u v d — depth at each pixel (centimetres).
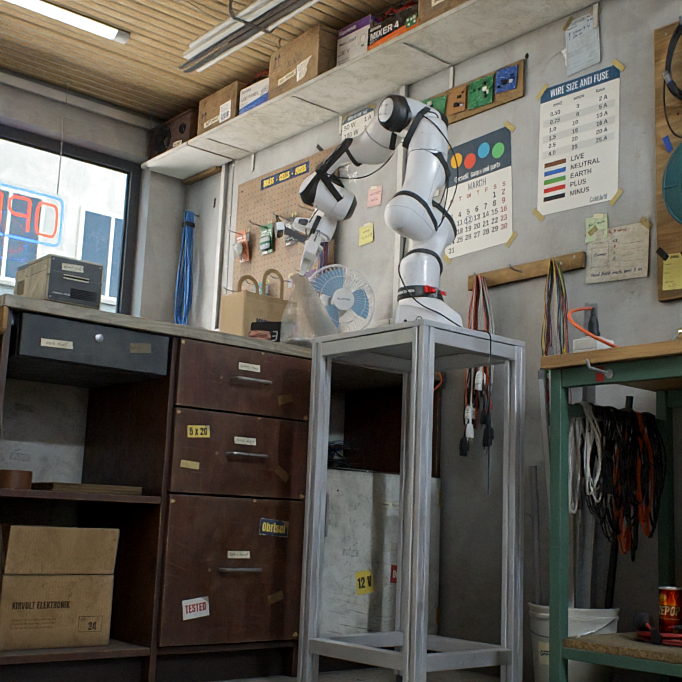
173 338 268.4
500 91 331.1
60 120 447.6
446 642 268.6
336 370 317.3
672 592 226.8
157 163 461.8
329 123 404.5
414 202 267.5
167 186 480.4
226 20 354.2
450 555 320.8
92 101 459.0
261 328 309.8
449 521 323.2
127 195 478.4
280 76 389.3
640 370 218.4
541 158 314.9
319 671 293.6
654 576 264.2
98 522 286.0
